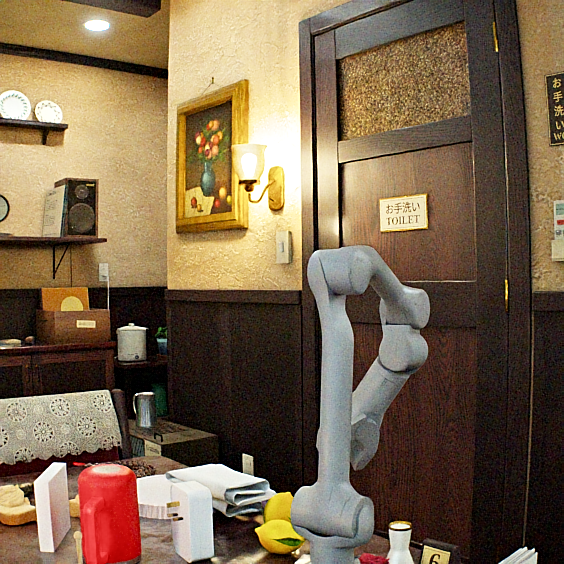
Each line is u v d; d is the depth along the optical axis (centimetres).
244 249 279.9
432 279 208.4
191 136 307.9
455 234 201.5
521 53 180.4
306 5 249.2
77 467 161.9
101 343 396.8
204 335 301.9
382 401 114.9
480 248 193.4
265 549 111.9
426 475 209.8
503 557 184.2
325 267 95.7
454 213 201.6
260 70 271.0
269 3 266.3
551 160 174.9
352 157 232.3
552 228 175.4
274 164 264.7
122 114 458.9
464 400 199.1
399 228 217.9
